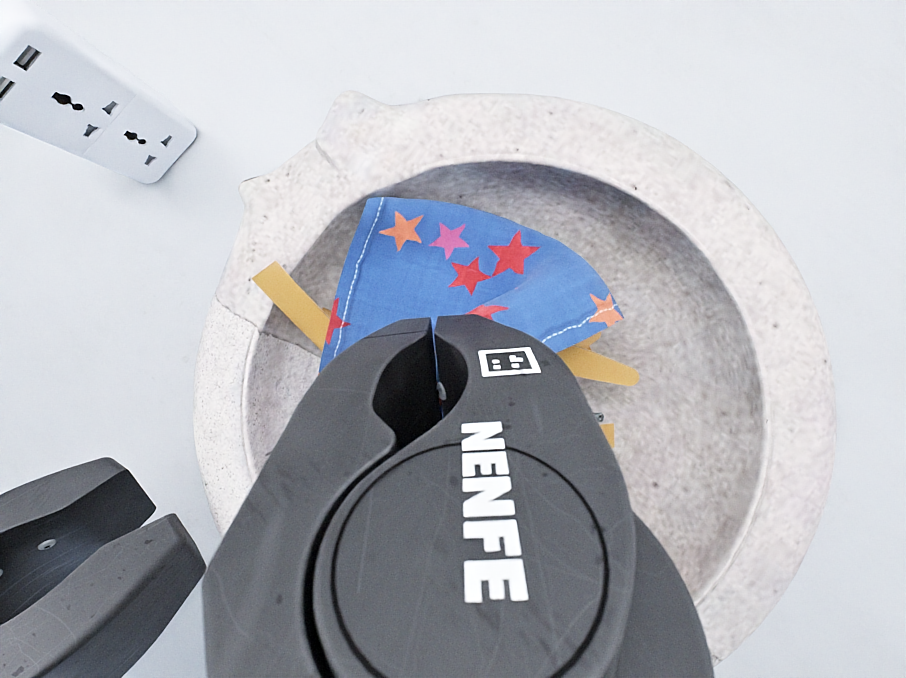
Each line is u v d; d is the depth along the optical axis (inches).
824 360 7.07
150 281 12.14
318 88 11.63
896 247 10.19
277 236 8.00
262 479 2.68
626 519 2.21
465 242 8.62
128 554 6.72
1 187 12.62
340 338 8.58
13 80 7.94
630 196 7.34
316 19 11.63
